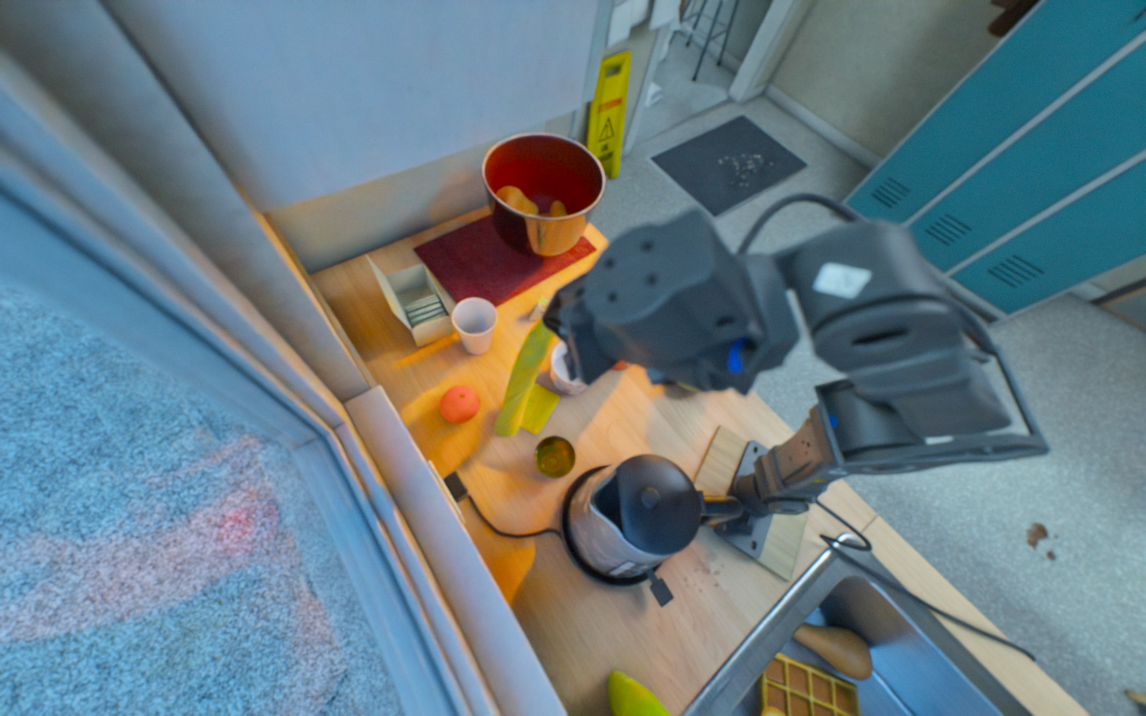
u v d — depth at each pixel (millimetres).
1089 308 2355
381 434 510
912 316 212
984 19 2208
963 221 2114
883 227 232
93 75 207
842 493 792
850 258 230
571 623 649
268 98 282
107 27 200
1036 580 1683
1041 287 2036
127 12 229
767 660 657
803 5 2607
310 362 432
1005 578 1672
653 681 630
